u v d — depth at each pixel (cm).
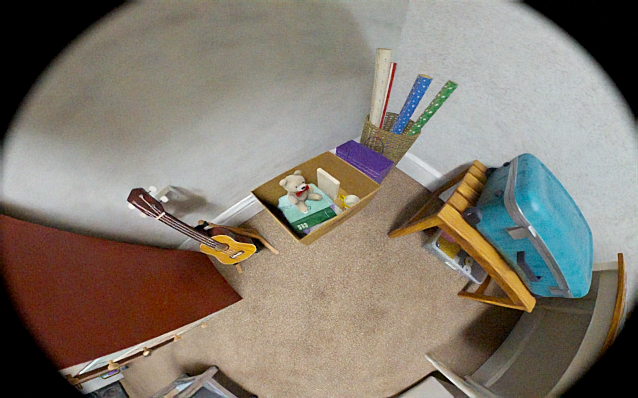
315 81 34.9
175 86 15.6
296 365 47.3
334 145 77.4
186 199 40.2
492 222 27.4
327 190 80.5
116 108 10.3
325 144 71.7
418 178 88.4
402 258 71.9
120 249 26.3
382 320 58.8
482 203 31.8
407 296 63.5
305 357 49.9
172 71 12.3
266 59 21.0
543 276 17.9
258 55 19.1
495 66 15.6
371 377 42.4
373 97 41.9
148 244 41.7
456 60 22.6
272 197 71.8
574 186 18.4
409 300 62.5
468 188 41.4
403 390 34.8
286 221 75.7
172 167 31.3
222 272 68.5
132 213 29.5
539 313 35.4
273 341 53.8
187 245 59.6
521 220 19.9
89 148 10.7
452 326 53.3
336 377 43.4
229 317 58.3
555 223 14.1
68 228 12.4
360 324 58.3
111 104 8.9
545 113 15.1
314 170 74.2
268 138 47.2
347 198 79.9
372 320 59.0
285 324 58.4
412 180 91.4
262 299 63.6
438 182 78.3
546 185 18.4
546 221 15.2
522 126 25.2
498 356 32.3
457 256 70.4
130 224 30.7
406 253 72.9
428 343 50.2
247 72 22.2
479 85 25.7
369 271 69.7
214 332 53.4
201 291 45.6
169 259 44.5
